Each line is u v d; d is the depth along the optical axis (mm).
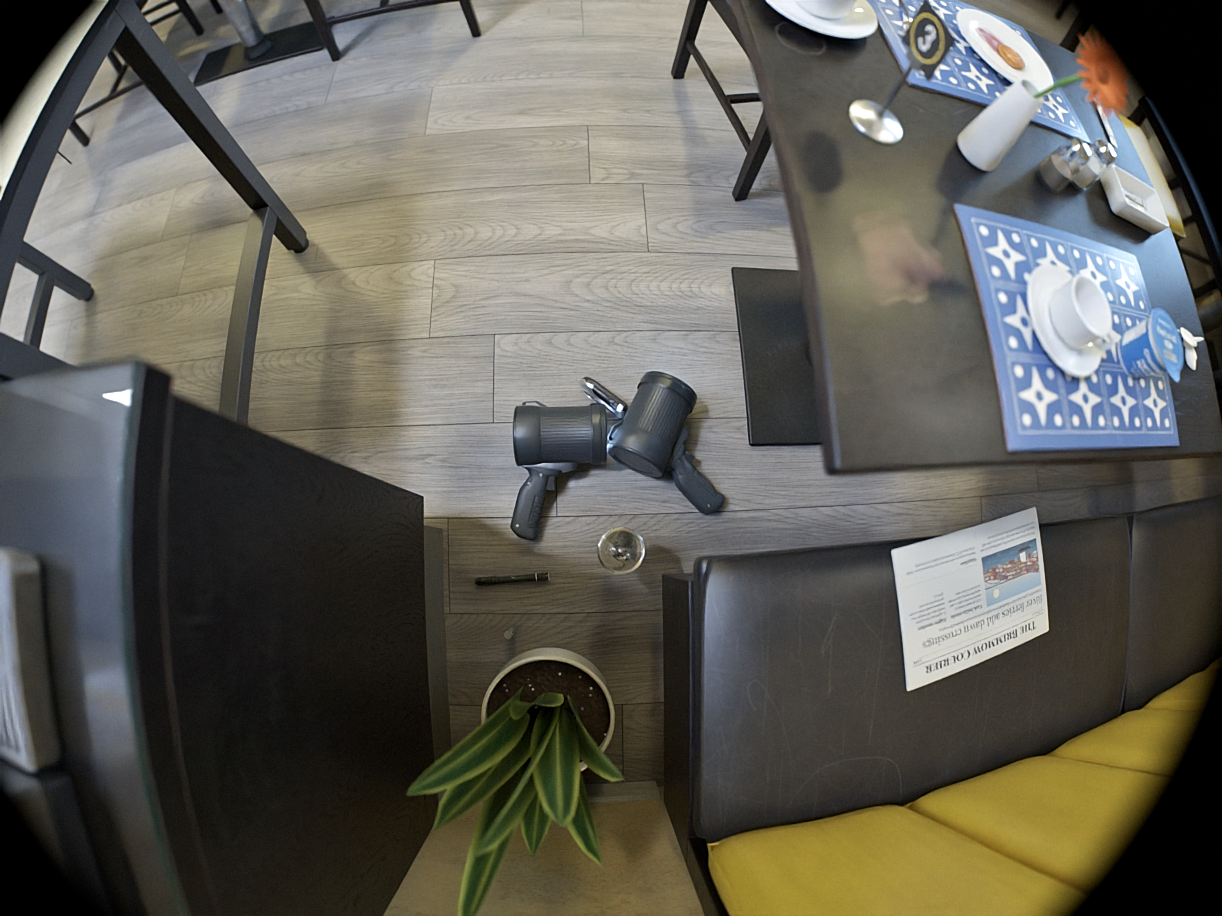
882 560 711
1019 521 711
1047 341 431
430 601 1030
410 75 1354
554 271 1251
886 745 667
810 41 504
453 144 1309
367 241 1264
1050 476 1189
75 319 1242
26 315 1249
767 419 1184
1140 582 711
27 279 1271
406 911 590
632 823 909
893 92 432
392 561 823
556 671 947
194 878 256
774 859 515
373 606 727
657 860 761
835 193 468
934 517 1172
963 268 459
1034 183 483
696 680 752
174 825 258
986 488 1183
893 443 431
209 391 1206
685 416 1120
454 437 1192
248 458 434
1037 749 659
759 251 1265
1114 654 681
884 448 431
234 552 403
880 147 479
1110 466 1195
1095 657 679
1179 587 695
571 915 608
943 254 461
